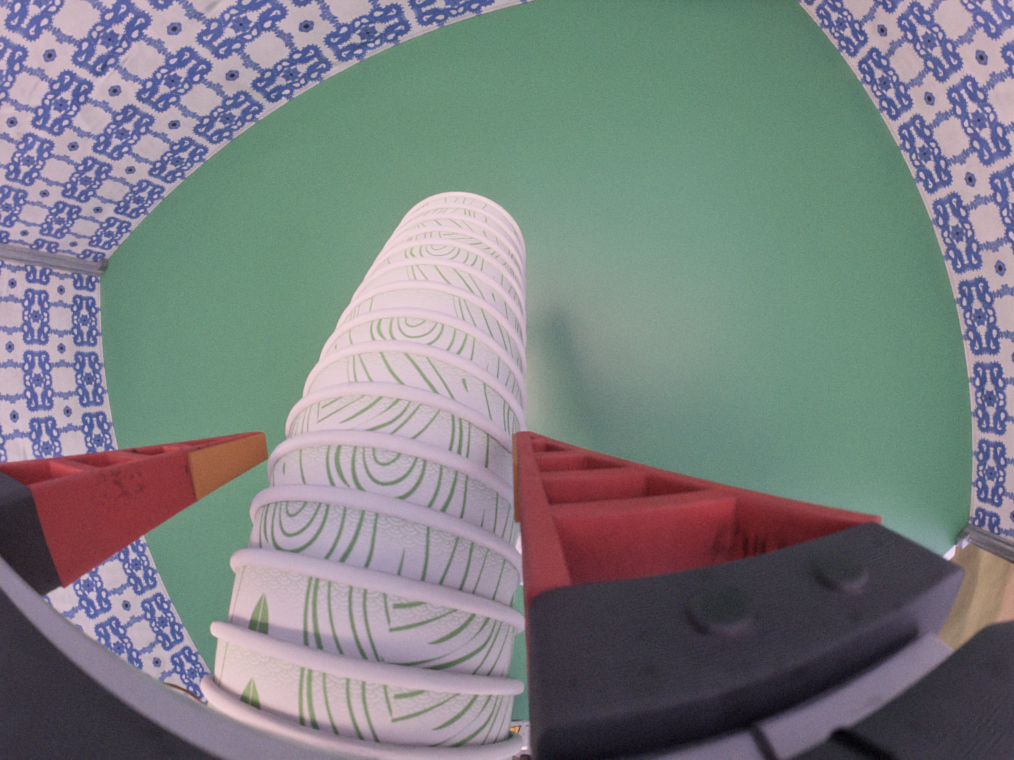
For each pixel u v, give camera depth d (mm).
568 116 487
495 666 67
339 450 80
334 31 434
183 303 584
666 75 464
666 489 51
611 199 483
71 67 171
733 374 468
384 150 523
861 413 438
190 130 476
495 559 82
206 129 499
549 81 489
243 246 560
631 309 484
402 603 61
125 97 306
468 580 73
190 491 67
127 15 176
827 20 375
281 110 550
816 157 435
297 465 81
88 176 383
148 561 612
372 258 527
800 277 450
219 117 491
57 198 356
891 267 422
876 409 434
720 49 448
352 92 530
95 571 448
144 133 405
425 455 82
